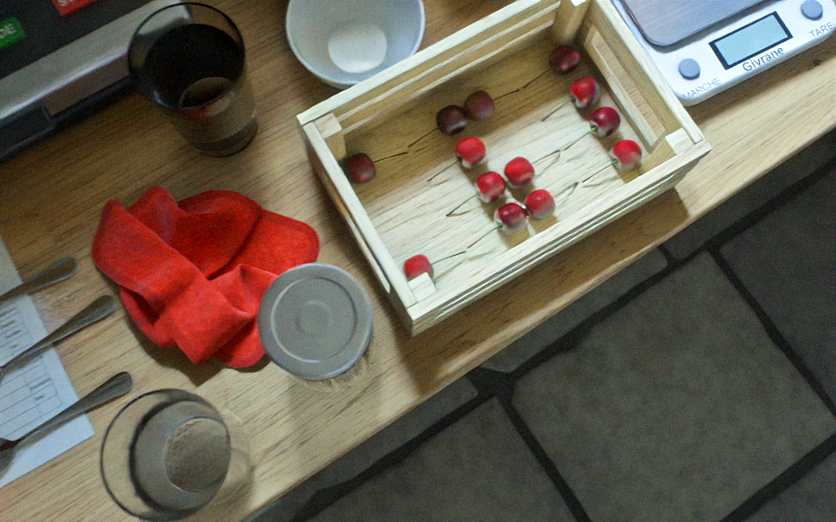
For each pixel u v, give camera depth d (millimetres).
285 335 521
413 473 1469
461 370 639
